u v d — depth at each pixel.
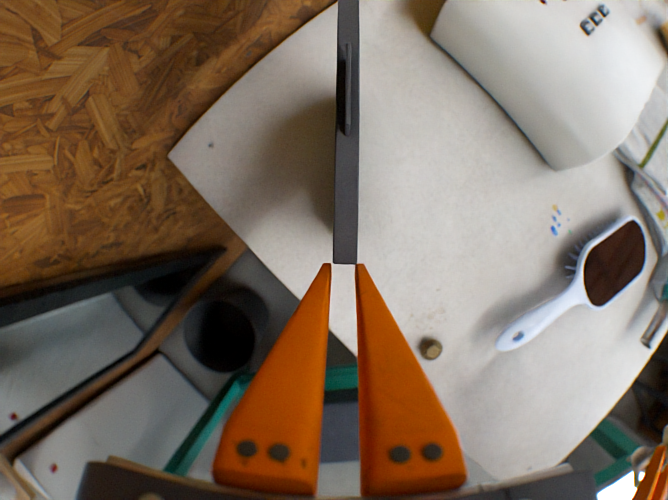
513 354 0.312
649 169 0.249
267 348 1.248
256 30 0.251
